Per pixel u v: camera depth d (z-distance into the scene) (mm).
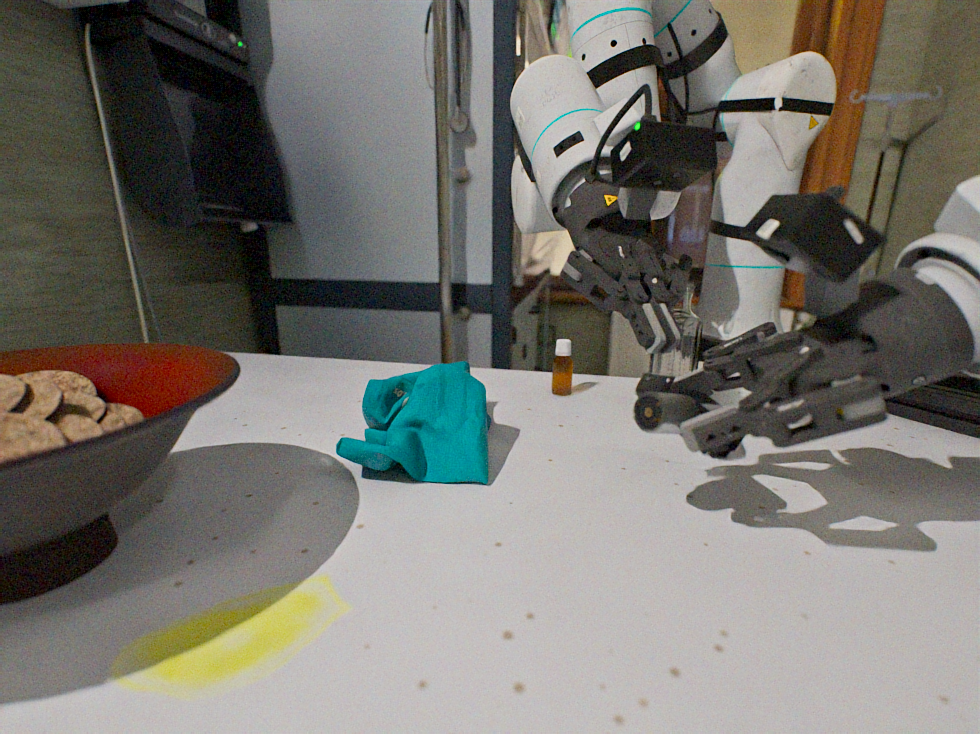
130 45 834
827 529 349
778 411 269
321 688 225
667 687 227
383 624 262
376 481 413
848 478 423
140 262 965
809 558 318
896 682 230
